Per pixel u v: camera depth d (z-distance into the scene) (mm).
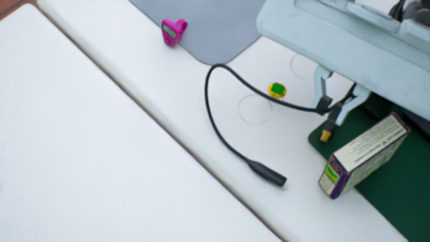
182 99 706
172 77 719
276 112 704
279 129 694
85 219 637
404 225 644
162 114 699
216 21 755
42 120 687
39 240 625
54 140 677
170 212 645
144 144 679
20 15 751
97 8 760
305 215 649
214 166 675
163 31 725
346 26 565
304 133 693
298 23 580
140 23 752
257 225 643
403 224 645
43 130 682
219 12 761
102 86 710
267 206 653
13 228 629
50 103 697
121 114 694
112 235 631
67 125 686
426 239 638
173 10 760
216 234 636
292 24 582
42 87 706
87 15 755
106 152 673
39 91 704
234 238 635
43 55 726
